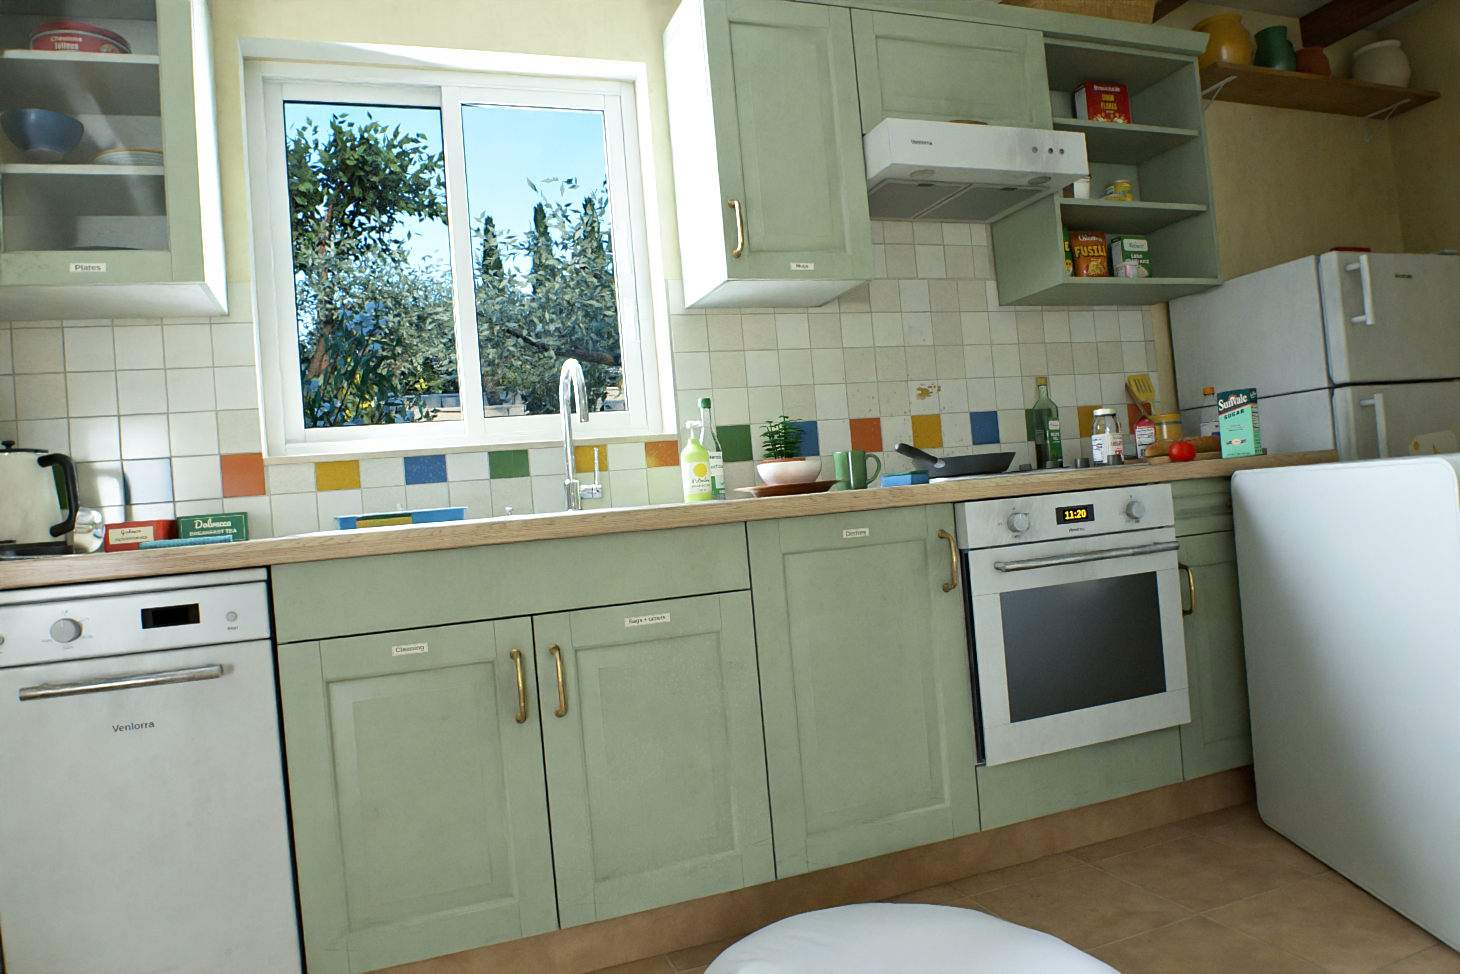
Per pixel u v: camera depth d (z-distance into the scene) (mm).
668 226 2585
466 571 1804
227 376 2192
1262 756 2312
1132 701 2273
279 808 1662
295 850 1680
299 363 2403
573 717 1859
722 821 1957
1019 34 2612
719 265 2315
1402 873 1777
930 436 2825
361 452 2280
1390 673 1777
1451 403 2702
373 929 1718
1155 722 2294
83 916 1550
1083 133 2521
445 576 1790
